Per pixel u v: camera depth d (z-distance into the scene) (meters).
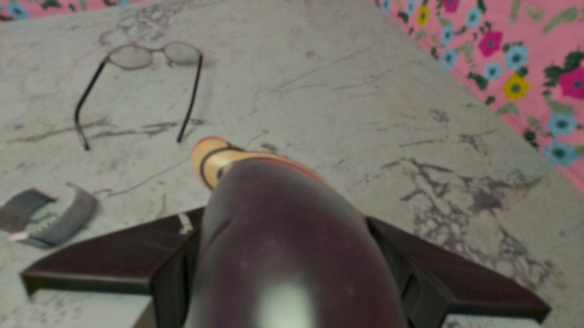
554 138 0.229
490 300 0.056
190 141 0.259
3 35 0.389
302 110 0.284
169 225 0.076
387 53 0.347
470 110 0.280
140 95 0.302
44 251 0.196
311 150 0.250
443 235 0.199
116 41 0.374
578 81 0.202
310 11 0.421
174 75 0.324
